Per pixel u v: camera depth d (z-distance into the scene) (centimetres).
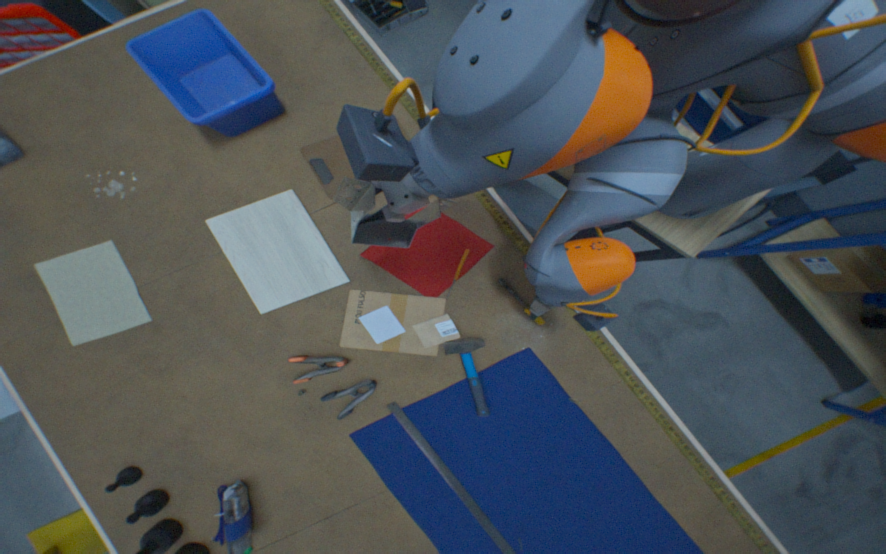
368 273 69.9
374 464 66.1
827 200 129.8
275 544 64.9
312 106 73.5
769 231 133.3
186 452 66.6
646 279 148.2
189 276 70.0
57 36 126.2
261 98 65.2
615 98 16.4
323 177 70.6
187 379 68.0
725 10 17.3
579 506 65.3
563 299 48.1
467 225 70.8
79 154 72.7
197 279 69.9
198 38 68.2
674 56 25.3
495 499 65.5
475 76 15.2
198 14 64.3
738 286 147.7
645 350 145.3
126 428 67.1
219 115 62.8
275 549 64.8
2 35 96.5
